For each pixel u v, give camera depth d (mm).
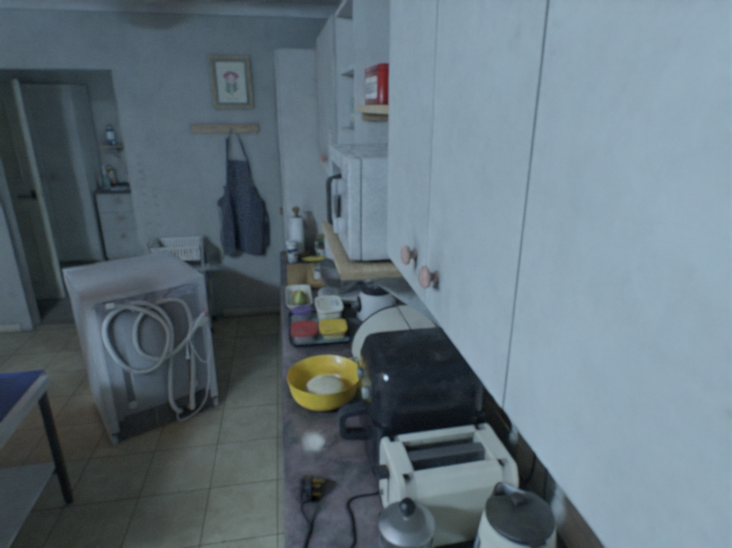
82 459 2542
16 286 3873
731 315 263
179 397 2816
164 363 2701
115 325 2478
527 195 480
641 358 333
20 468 2164
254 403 3023
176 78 3596
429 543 981
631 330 341
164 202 3868
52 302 4572
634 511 349
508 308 530
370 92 1456
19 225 4368
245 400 3053
